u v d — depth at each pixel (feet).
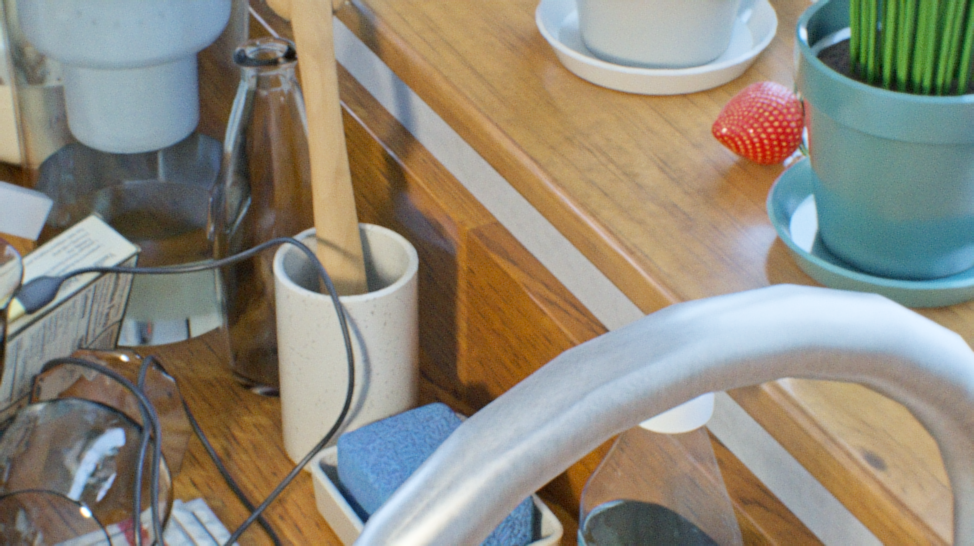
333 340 3.704
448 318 4.027
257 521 3.775
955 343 2.116
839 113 3.136
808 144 3.293
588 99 3.721
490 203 3.902
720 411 3.387
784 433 3.094
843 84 3.110
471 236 3.856
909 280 3.276
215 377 4.092
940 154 3.126
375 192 4.174
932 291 3.203
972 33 3.130
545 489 3.843
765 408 3.122
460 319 3.983
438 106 3.806
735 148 3.501
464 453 1.908
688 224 3.423
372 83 4.217
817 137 3.228
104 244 3.901
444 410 3.762
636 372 1.926
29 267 3.820
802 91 3.199
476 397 4.007
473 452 1.905
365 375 3.744
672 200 3.477
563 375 1.923
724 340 1.955
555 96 3.728
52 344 3.835
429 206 3.977
